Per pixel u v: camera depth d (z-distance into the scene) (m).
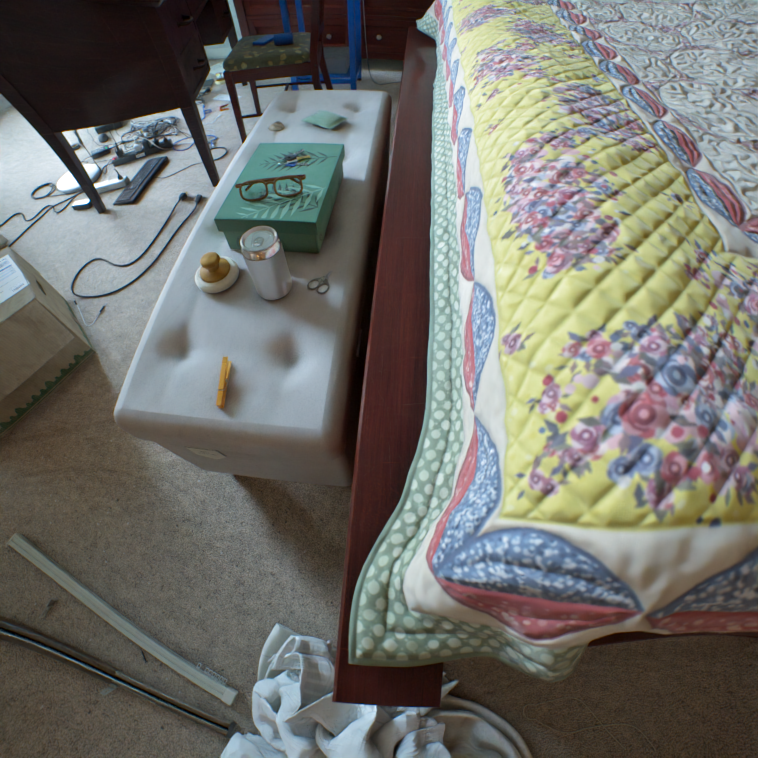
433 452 0.427
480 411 0.345
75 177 1.254
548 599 0.239
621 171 0.323
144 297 1.216
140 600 0.788
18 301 0.819
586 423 0.232
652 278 0.254
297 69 1.344
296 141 0.904
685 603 0.192
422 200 0.676
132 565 0.826
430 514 0.393
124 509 0.891
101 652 0.722
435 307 0.528
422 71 1.010
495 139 0.420
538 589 0.240
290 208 0.644
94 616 0.757
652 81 0.489
